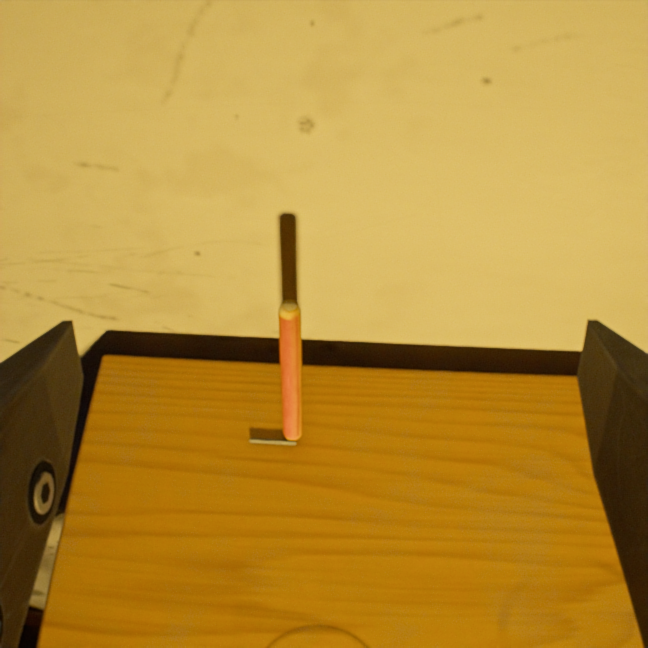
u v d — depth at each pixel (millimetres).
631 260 468
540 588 418
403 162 429
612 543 434
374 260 479
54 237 476
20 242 480
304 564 427
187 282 498
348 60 388
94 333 534
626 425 109
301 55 387
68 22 377
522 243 464
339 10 369
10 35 382
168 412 485
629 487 109
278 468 463
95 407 486
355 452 470
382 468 464
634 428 106
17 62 393
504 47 378
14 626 104
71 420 123
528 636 401
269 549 432
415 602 414
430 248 470
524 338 519
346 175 437
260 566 426
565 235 458
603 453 116
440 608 412
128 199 454
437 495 453
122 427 478
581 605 411
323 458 468
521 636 401
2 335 541
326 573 424
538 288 488
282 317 403
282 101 406
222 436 476
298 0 367
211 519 443
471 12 366
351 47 383
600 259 469
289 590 418
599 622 405
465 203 446
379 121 412
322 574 424
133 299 510
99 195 453
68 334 122
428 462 467
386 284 492
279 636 402
